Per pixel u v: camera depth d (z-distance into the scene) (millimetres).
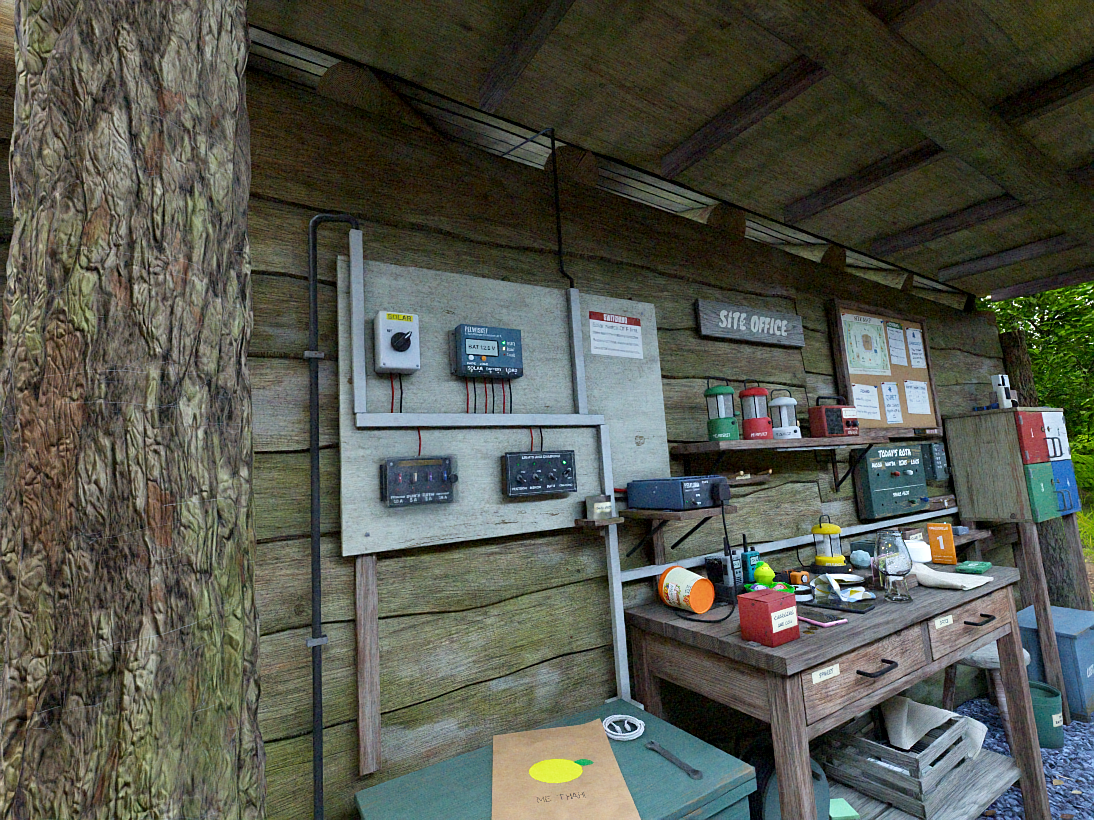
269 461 1101
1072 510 2561
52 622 338
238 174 455
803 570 1840
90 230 365
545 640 1364
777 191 2080
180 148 405
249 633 428
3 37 973
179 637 364
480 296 1358
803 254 2639
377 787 1034
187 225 401
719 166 1904
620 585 1432
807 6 1015
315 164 1232
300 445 1125
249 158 477
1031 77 1484
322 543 1132
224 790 378
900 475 2269
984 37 1341
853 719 1986
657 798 942
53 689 333
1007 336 3234
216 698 380
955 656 1434
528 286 1440
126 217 371
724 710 1655
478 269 1420
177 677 362
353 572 1151
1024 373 3175
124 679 342
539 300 1452
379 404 1184
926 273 2947
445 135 1983
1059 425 2636
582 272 1612
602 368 1534
